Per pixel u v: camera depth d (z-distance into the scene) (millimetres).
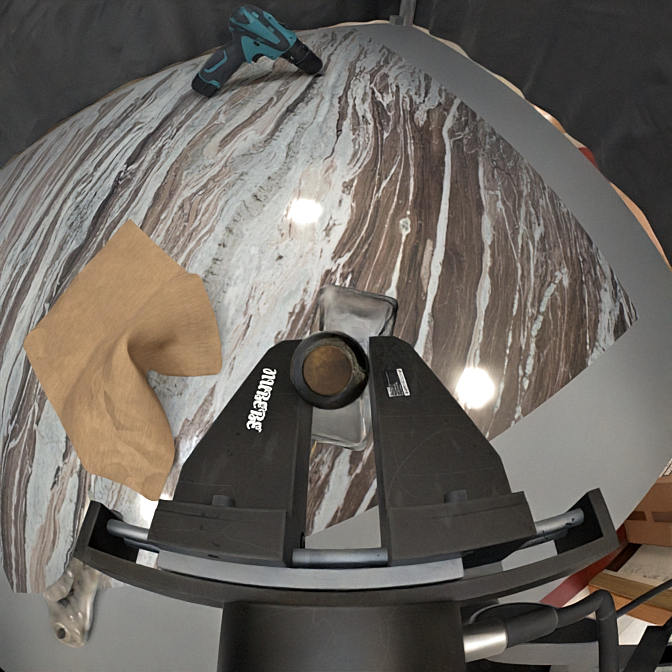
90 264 334
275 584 59
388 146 405
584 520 65
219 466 85
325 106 441
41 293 322
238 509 69
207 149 404
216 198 368
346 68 496
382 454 87
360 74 487
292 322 313
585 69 344
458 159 402
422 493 76
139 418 237
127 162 403
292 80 476
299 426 96
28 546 206
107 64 450
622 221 387
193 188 375
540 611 50
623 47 238
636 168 360
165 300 258
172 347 281
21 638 138
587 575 753
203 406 282
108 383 233
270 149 400
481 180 389
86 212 368
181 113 445
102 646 173
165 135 423
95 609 193
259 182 377
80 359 290
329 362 97
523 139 437
